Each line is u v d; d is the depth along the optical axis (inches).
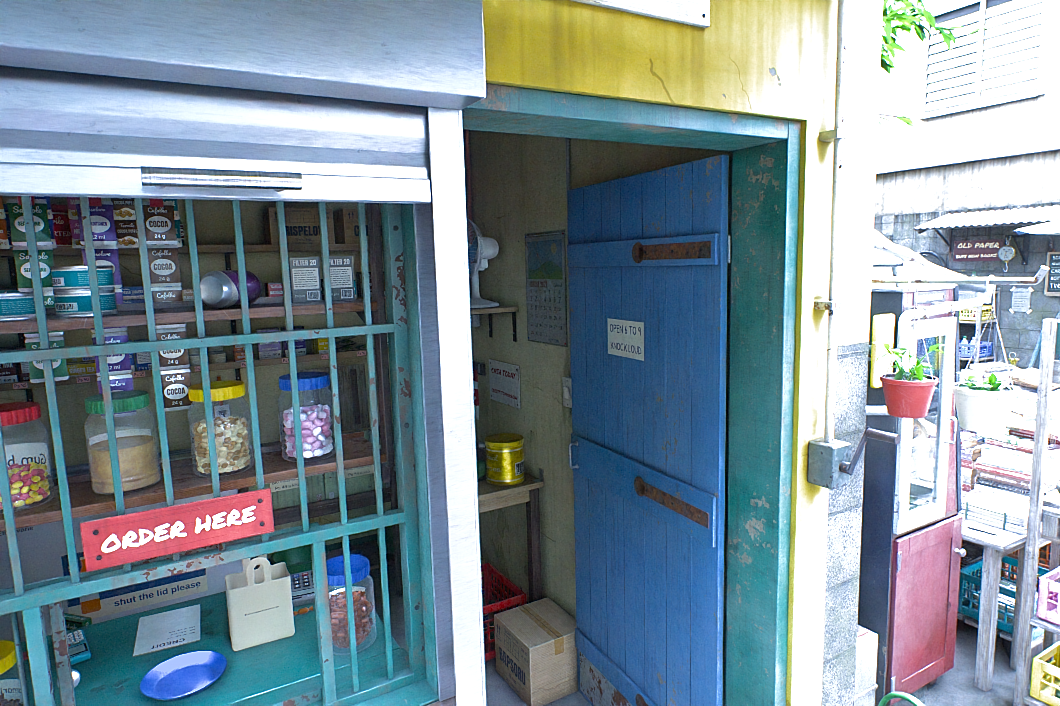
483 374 130.34
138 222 37.75
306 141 36.41
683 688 79.60
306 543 44.20
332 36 32.78
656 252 76.22
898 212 334.79
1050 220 250.93
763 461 66.54
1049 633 100.65
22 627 105.10
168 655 53.93
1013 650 107.91
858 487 70.69
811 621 68.93
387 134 38.45
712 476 71.49
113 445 38.26
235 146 34.70
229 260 135.83
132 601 112.55
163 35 29.22
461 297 41.39
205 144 34.00
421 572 48.61
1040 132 279.71
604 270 87.74
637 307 81.57
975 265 300.87
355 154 37.83
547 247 106.44
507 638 106.76
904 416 66.82
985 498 109.77
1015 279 58.40
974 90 299.68
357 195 37.24
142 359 123.56
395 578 146.18
